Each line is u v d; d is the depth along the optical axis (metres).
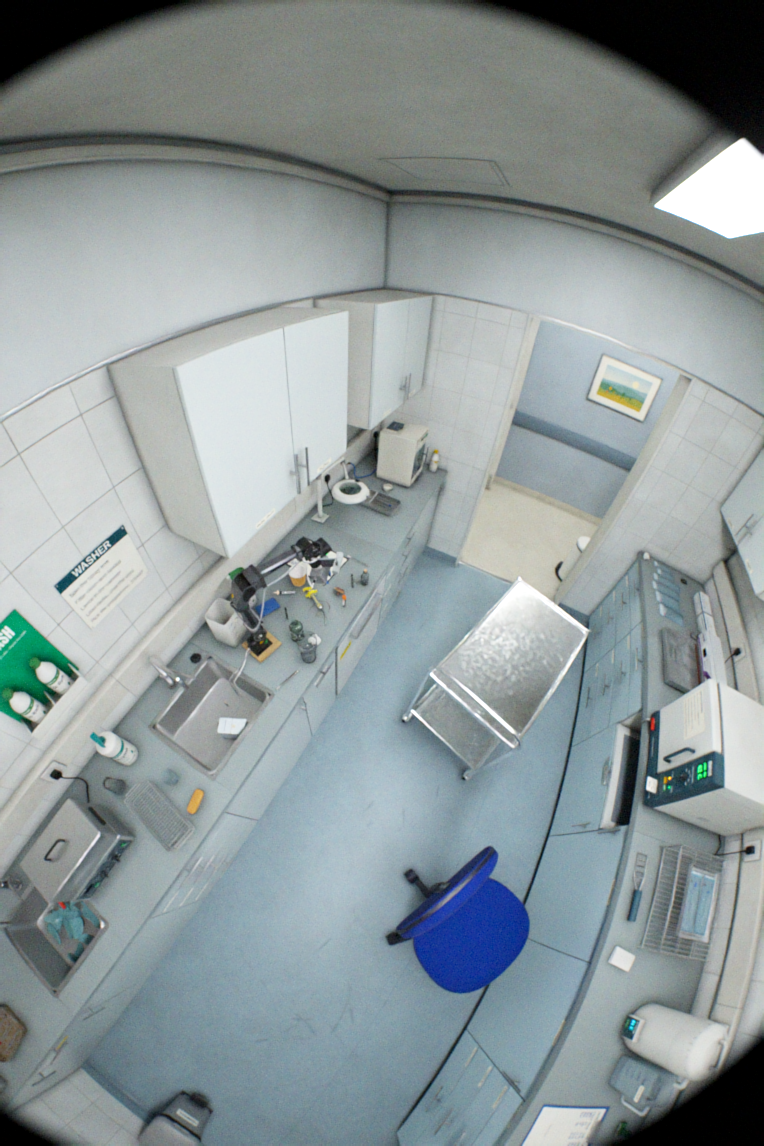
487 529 3.411
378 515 2.135
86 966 0.714
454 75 0.227
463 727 1.968
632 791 1.311
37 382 0.599
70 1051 0.602
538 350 2.639
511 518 3.533
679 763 0.948
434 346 1.860
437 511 2.786
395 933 1.421
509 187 0.846
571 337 2.380
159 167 0.489
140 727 1.324
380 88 0.302
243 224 0.807
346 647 1.888
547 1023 0.675
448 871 1.650
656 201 0.420
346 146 0.641
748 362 0.882
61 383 0.651
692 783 0.826
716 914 0.668
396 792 1.960
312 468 1.347
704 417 1.220
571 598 2.610
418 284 1.613
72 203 0.405
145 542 1.147
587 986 0.660
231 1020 1.107
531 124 0.336
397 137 0.550
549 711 2.230
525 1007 0.834
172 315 0.821
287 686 1.458
